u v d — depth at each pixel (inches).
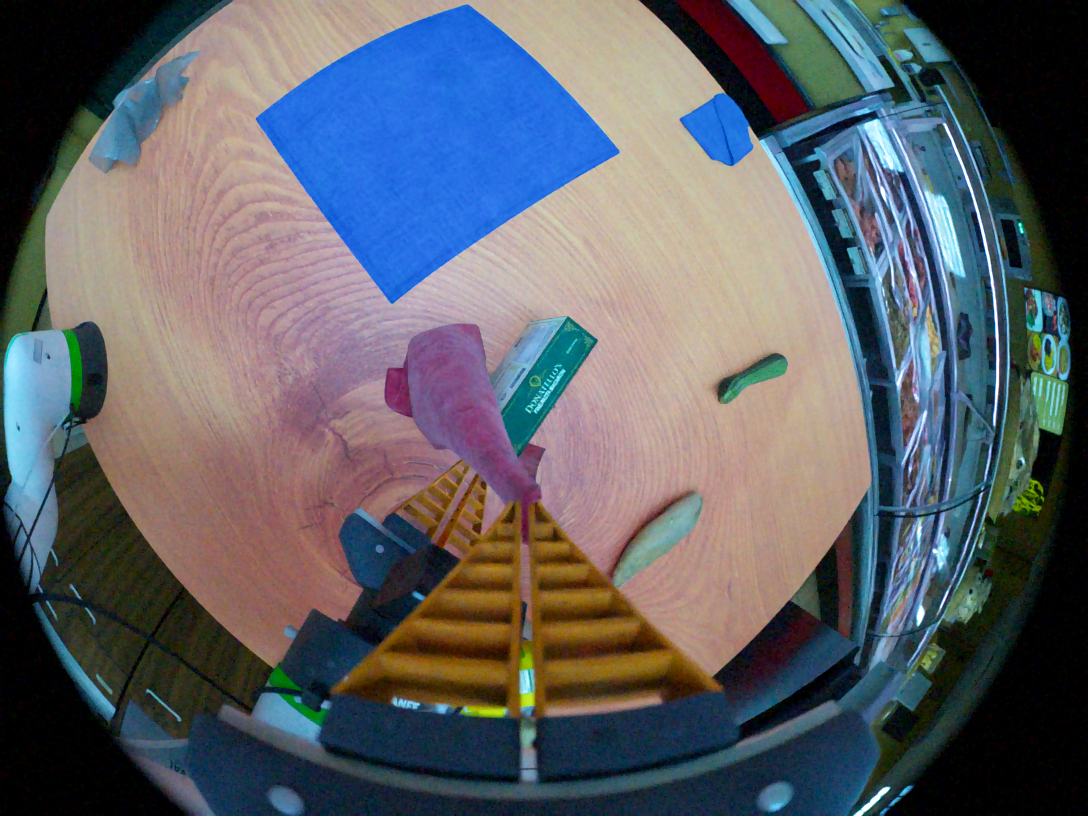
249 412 15.21
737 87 37.20
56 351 6.34
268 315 14.90
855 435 28.47
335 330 15.99
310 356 15.81
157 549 13.74
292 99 12.87
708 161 19.86
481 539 4.44
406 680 2.46
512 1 14.72
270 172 13.58
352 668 6.17
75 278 8.98
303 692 5.08
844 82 21.44
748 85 35.34
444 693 2.50
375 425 17.11
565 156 17.52
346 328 16.12
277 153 13.46
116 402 12.09
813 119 23.88
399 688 2.49
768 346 22.94
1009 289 35.27
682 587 23.97
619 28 16.81
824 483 27.61
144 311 12.28
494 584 3.90
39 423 4.78
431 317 17.13
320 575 17.18
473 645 2.94
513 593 3.40
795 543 27.63
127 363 12.21
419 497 10.96
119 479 12.47
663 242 19.72
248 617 16.07
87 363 9.54
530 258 17.94
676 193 19.54
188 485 14.40
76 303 9.46
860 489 30.67
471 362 11.96
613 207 18.66
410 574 6.49
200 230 12.85
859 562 42.67
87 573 15.07
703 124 19.14
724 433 22.73
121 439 12.43
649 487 21.65
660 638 2.66
